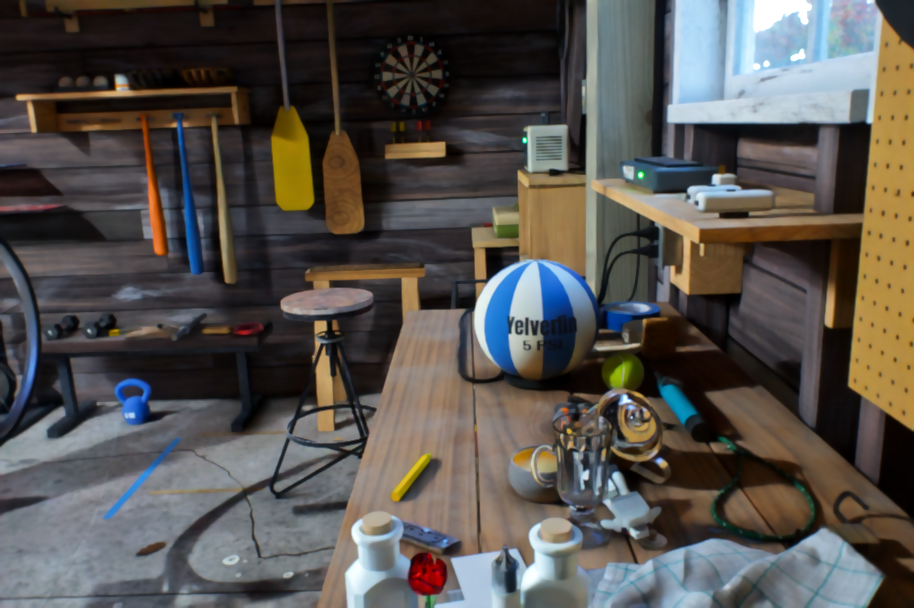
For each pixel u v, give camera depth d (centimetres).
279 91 347.8
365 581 58.4
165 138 353.6
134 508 274.2
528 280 117.0
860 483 87.8
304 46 343.1
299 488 284.6
